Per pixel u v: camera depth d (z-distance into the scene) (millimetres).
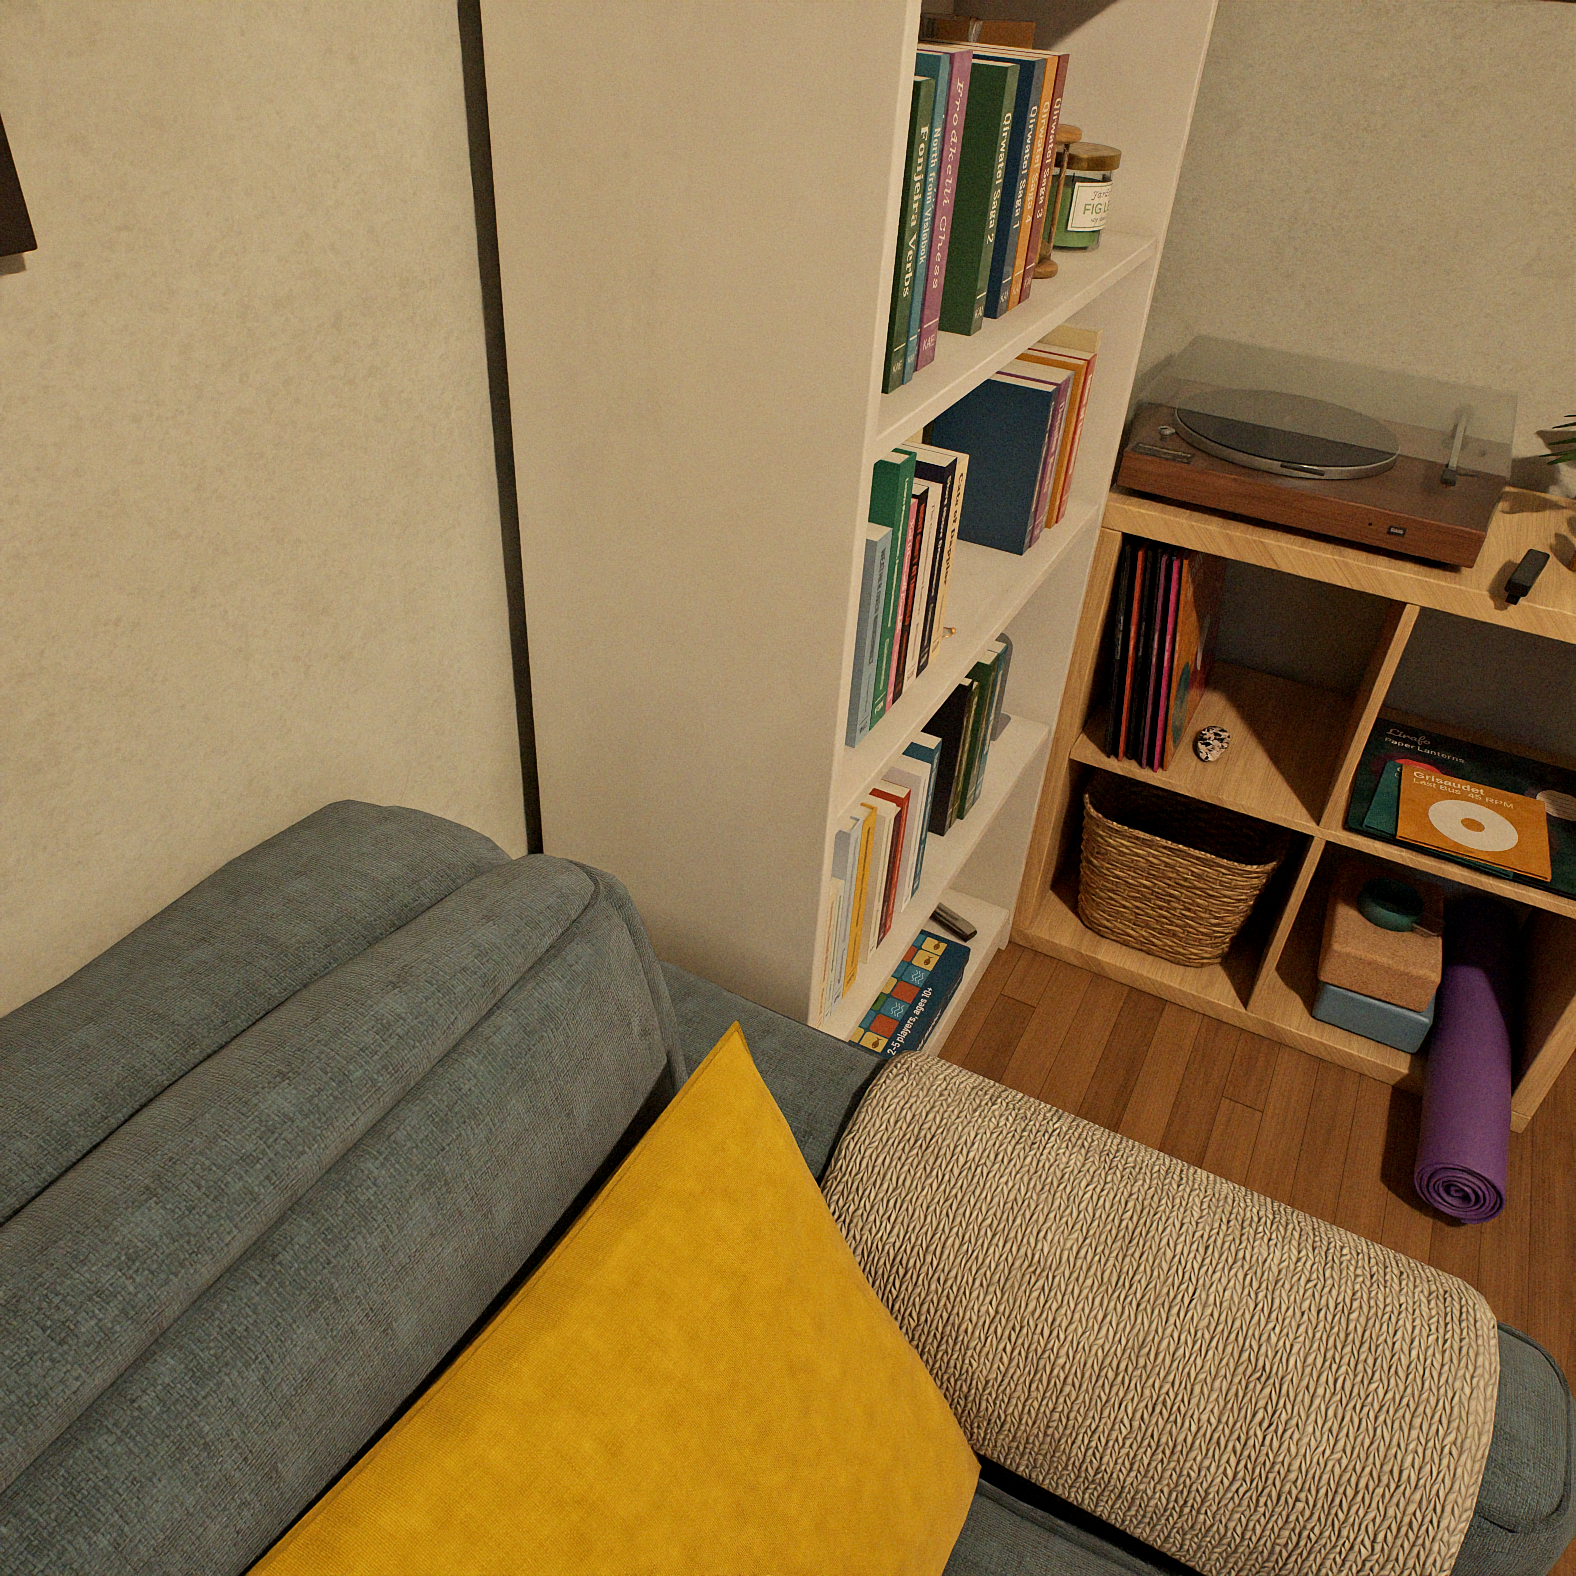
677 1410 621
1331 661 1943
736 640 898
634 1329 631
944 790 1468
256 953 710
